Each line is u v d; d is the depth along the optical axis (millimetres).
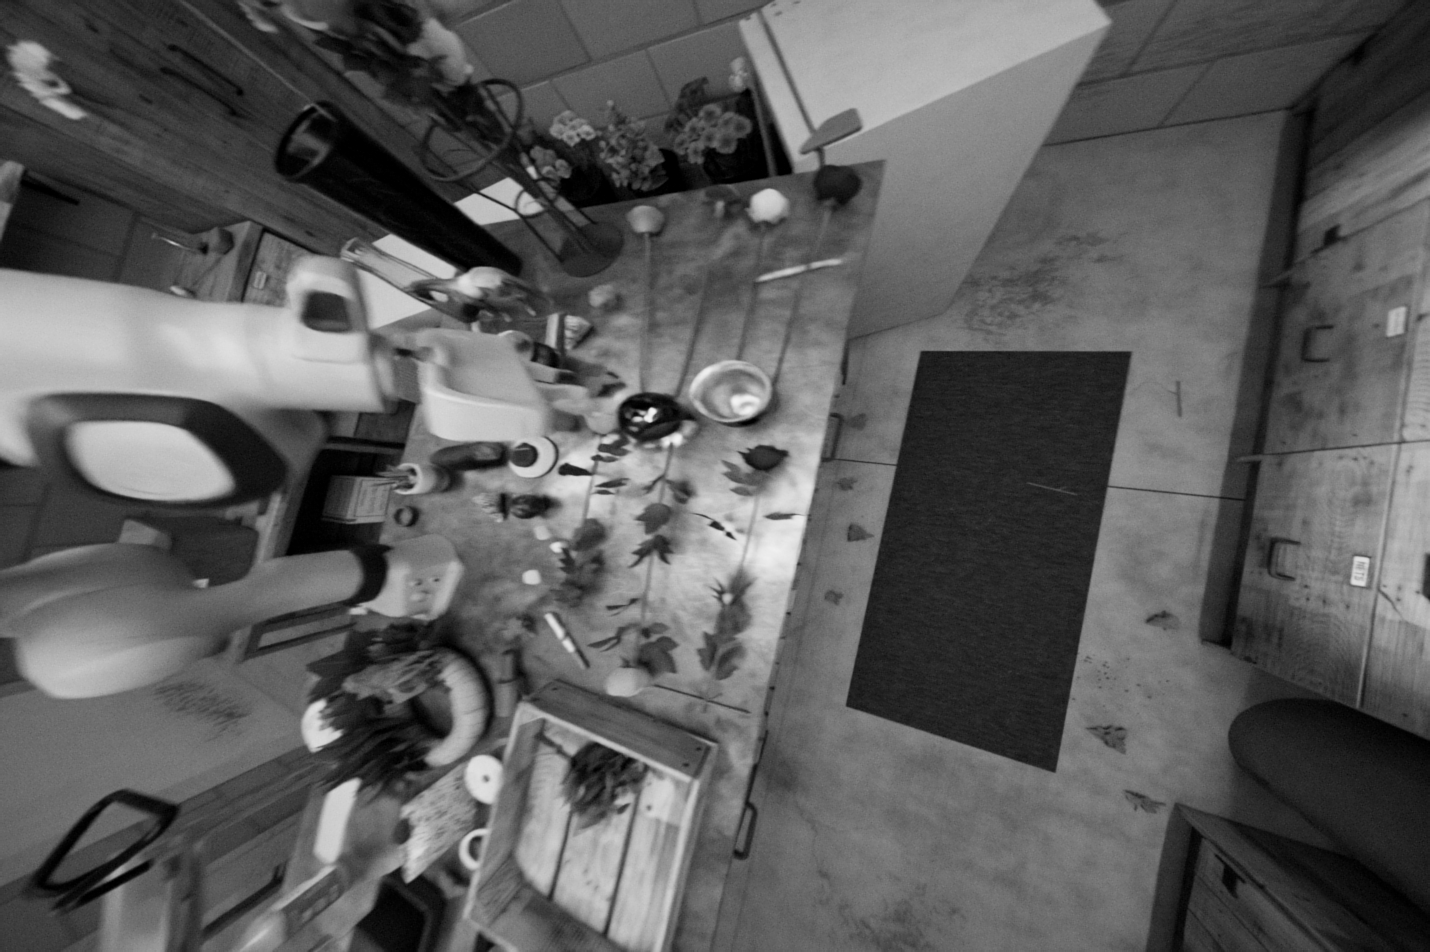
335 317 211
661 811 507
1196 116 1112
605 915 515
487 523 690
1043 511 1132
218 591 440
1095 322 1152
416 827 532
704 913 480
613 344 645
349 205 527
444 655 642
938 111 575
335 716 601
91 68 927
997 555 1156
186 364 194
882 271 979
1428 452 658
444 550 695
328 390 230
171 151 1050
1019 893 1046
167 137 1040
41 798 1576
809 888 1217
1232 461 1009
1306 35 908
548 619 603
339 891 676
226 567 1316
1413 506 661
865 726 1222
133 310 181
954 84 550
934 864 1117
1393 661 646
